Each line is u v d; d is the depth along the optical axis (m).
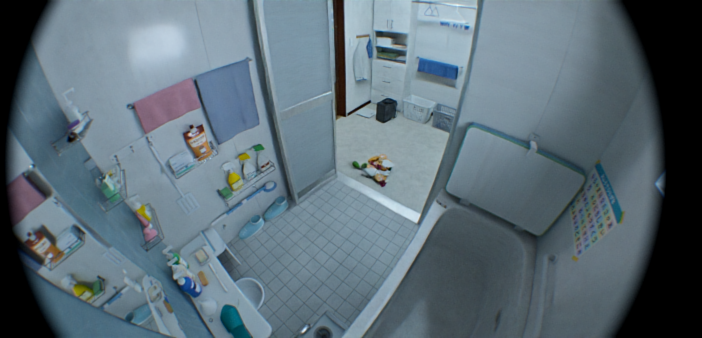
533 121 0.773
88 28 0.441
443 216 1.256
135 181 0.876
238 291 0.914
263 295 1.201
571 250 0.578
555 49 0.553
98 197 0.559
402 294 1.206
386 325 1.057
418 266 1.353
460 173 1.137
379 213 1.838
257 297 1.265
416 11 2.482
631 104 0.376
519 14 0.588
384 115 3.014
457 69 2.600
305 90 1.434
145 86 0.768
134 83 0.717
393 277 0.923
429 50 2.760
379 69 3.195
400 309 1.129
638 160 0.317
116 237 0.549
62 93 0.418
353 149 2.610
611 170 0.467
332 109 1.708
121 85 0.669
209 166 1.253
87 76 0.521
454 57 2.570
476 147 1.004
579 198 0.661
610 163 0.483
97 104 0.602
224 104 1.112
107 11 0.475
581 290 0.404
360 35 2.722
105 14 0.474
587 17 0.385
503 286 0.943
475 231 1.211
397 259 1.481
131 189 0.866
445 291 1.180
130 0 0.530
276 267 1.462
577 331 0.316
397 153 2.517
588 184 0.616
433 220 1.168
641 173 0.293
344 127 3.043
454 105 2.959
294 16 1.093
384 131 2.926
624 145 0.406
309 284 1.359
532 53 0.636
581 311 0.350
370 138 2.793
